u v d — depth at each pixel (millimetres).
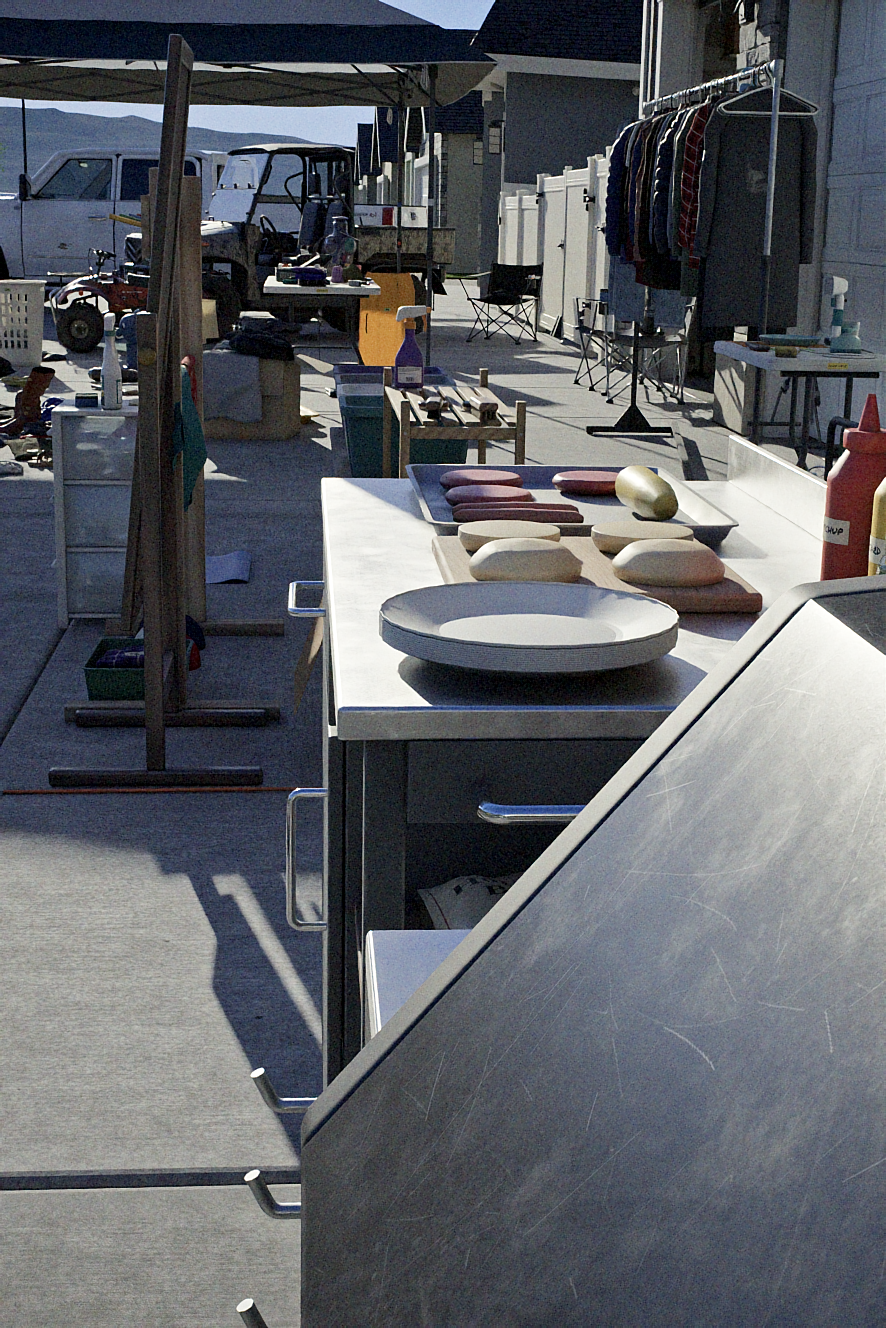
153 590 3755
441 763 1248
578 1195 316
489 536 1682
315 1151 435
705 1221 279
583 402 12052
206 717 4302
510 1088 369
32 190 20210
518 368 14635
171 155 3589
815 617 409
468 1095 384
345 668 1337
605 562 1672
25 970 2919
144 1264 2113
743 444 2246
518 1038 383
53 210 20153
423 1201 366
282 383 9610
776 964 315
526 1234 322
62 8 10364
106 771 3843
